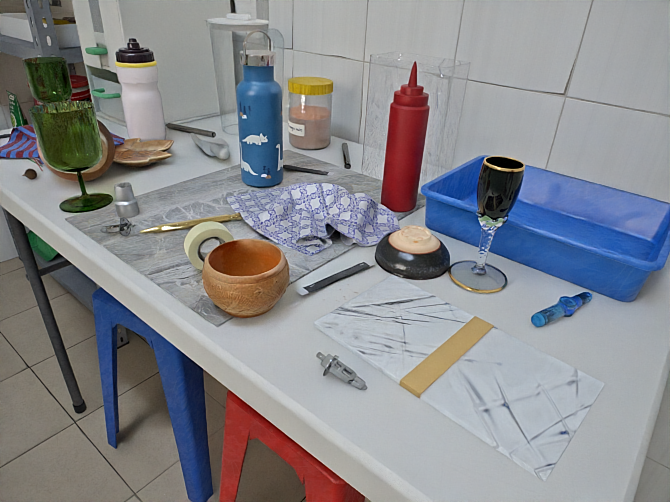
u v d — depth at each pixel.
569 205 0.712
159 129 0.913
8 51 1.158
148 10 0.916
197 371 0.939
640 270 0.497
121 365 1.412
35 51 1.051
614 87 0.680
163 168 0.822
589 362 0.440
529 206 0.739
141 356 1.449
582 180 0.693
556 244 0.546
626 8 0.636
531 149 0.792
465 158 0.876
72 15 1.384
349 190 0.764
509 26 0.741
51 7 1.605
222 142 0.918
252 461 1.153
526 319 0.493
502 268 0.580
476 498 0.318
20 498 1.040
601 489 0.326
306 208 0.685
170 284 0.514
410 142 0.642
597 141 0.722
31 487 1.064
